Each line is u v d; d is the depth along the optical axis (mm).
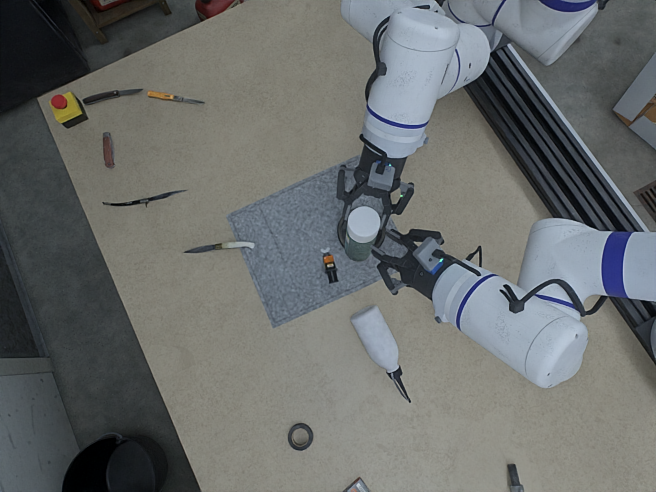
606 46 2168
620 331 1122
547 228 711
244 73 1326
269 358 1130
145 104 1310
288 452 1076
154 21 2273
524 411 1084
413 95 621
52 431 1703
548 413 1081
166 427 1811
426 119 664
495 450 1065
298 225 1206
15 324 1805
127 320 1918
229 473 1069
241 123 1287
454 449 1068
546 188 1173
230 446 1083
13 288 1907
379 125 665
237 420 1097
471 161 1240
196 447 1085
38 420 1660
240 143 1272
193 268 1190
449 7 1175
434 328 1136
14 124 2156
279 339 1140
